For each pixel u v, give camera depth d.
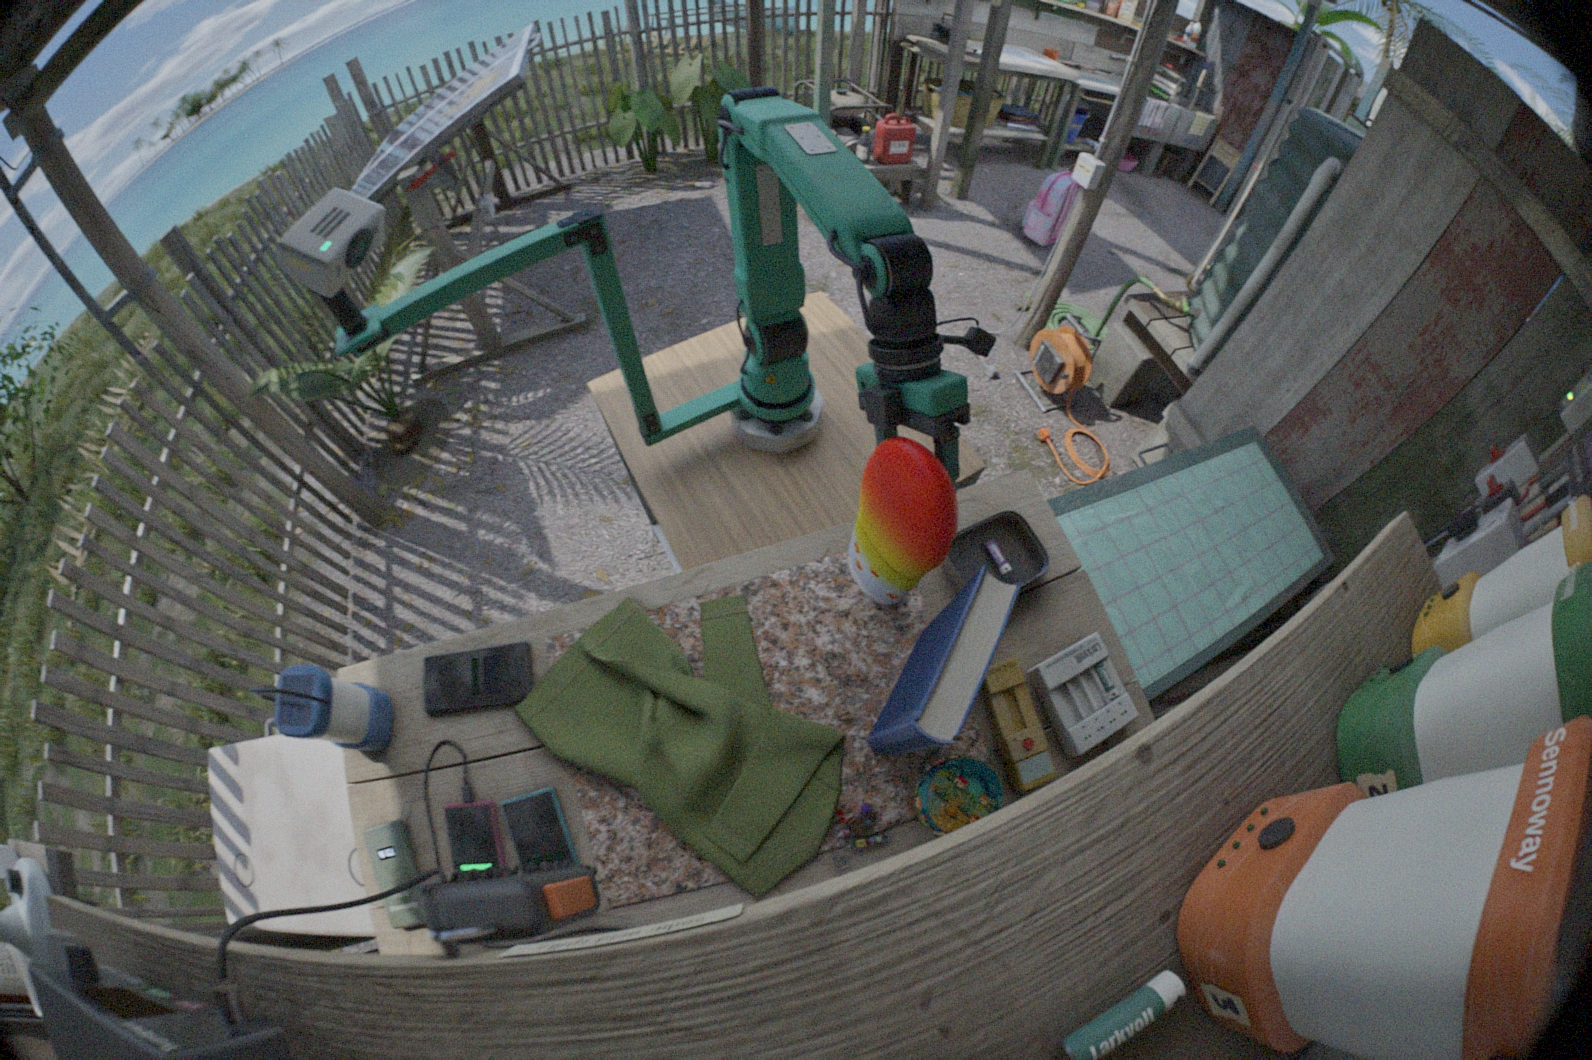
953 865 0.151
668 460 0.960
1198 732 0.165
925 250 0.393
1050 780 0.547
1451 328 0.491
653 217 2.620
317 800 0.670
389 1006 0.116
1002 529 0.731
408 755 0.583
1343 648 0.174
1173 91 2.536
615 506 1.777
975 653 0.420
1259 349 1.129
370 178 1.521
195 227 4.015
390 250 1.522
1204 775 0.157
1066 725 0.575
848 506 0.914
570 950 0.140
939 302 2.257
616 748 0.590
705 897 0.522
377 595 1.621
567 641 0.661
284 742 0.711
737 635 0.662
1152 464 1.094
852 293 2.276
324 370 1.346
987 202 2.747
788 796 0.566
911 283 0.405
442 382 2.082
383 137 2.131
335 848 0.634
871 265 0.399
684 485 0.935
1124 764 0.162
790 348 0.786
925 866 0.151
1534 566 0.079
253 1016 0.095
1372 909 0.055
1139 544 0.997
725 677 0.638
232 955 0.108
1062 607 0.678
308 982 0.113
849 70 2.680
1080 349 1.764
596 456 1.873
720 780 0.562
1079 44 2.540
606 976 0.133
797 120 0.457
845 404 1.017
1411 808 0.068
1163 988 0.110
